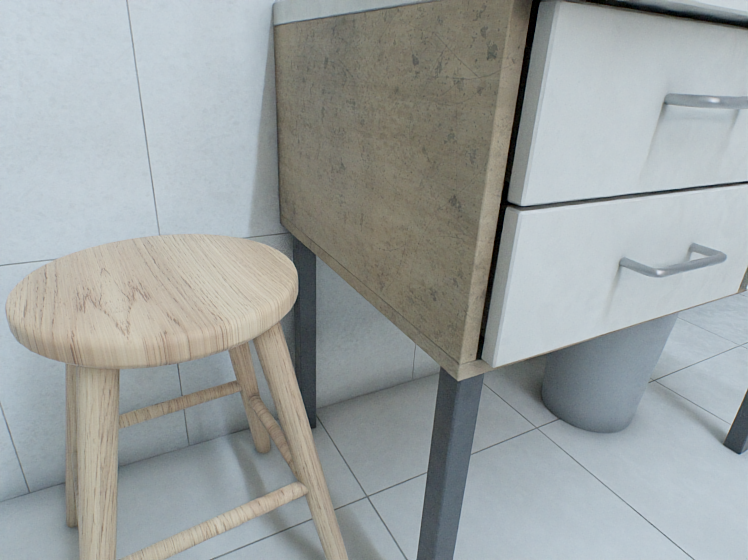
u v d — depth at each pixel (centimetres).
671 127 39.8
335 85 54.6
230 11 66.6
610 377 92.5
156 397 83.2
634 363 90.6
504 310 38.5
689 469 91.0
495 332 39.7
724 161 45.6
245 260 58.3
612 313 46.3
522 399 108.2
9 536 71.7
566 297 41.8
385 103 45.6
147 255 58.4
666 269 41.4
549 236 37.6
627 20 33.0
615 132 36.7
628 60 34.5
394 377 109.6
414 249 45.1
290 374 54.4
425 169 41.5
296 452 57.5
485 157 34.7
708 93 40.4
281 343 52.9
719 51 39.0
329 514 61.7
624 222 41.7
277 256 59.6
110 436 45.0
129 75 63.8
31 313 43.7
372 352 103.4
